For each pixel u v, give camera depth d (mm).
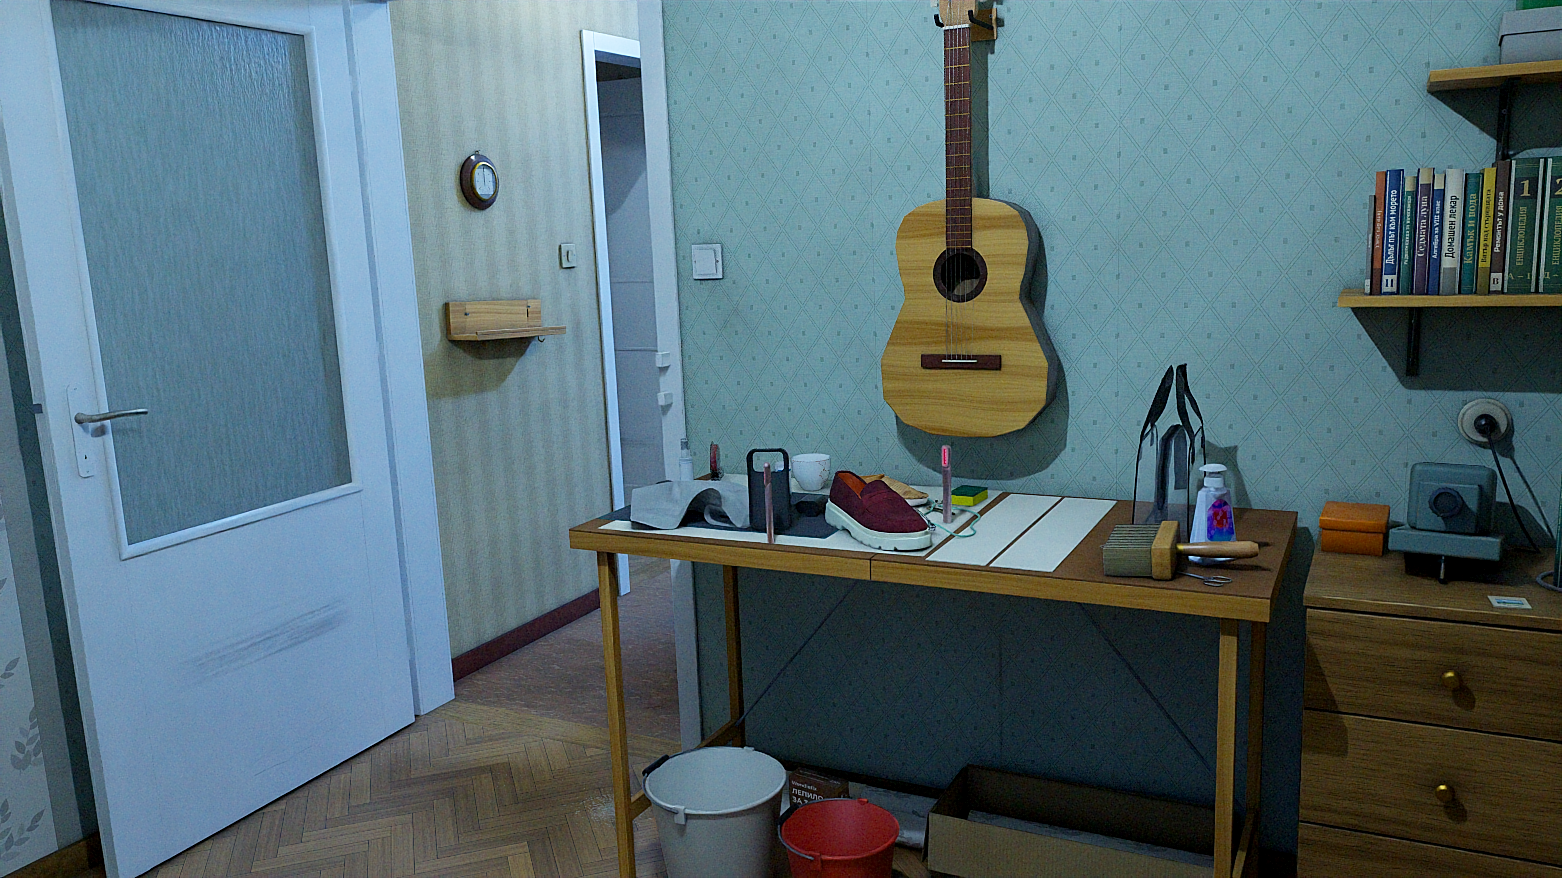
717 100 2720
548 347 4123
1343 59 2142
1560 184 1883
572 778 3059
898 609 2742
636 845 2714
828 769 2897
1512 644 1793
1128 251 2370
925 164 2526
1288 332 2264
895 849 2651
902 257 2456
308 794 3030
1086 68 2344
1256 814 2361
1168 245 2334
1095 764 2593
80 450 2487
